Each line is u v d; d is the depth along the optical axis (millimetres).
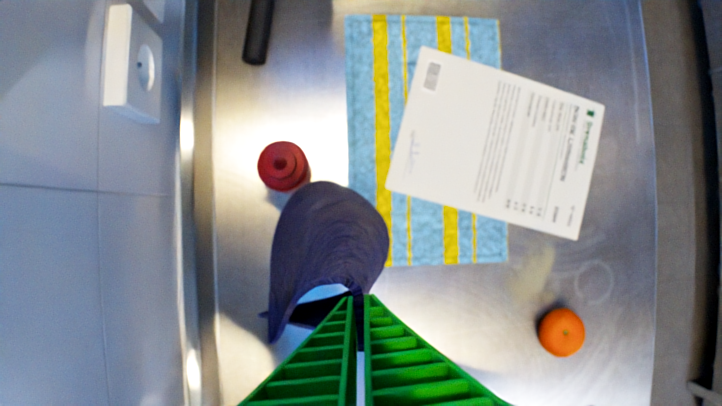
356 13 659
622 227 681
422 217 654
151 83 409
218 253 636
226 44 645
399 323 150
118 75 348
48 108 267
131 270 397
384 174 651
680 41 1667
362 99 652
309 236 296
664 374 1623
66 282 286
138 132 420
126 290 384
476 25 668
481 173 659
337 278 196
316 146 650
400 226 651
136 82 370
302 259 287
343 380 117
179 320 528
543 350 666
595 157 680
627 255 680
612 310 676
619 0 692
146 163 441
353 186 648
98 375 319
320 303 389
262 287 639
